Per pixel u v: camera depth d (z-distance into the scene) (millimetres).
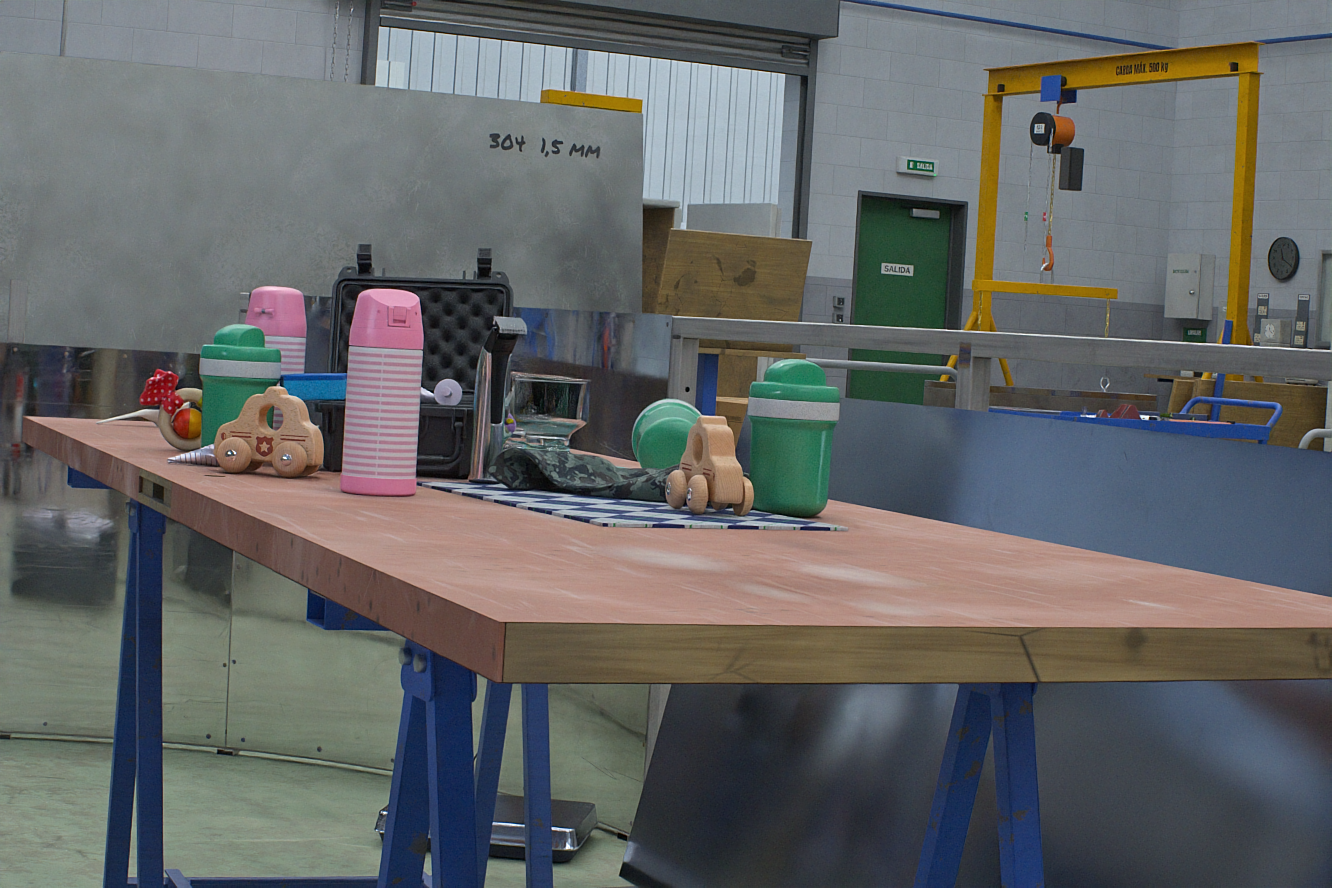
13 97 6322
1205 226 17033
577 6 14943
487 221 6946
